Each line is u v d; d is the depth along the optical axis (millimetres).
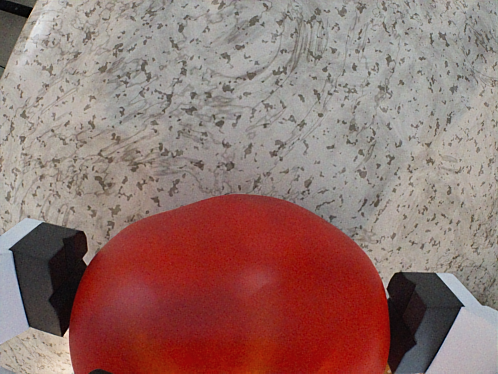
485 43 87
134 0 73
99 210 89
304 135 90
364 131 92
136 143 85
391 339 66
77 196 87
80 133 82
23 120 78
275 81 85
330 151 92
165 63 79
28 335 99
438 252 109
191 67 81
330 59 84
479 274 117
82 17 72
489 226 110
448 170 99
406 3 81
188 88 82
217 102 84
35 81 75
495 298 125
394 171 96
